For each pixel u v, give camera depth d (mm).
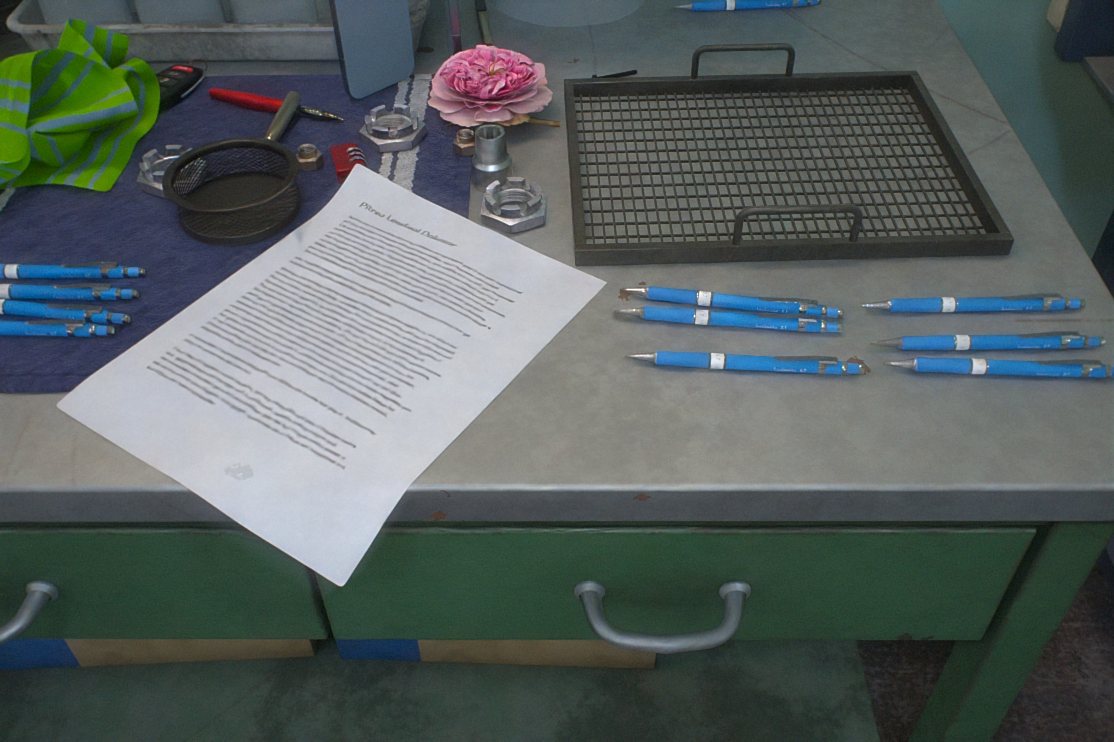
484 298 682
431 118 845
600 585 675
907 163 796
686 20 978
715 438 592
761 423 600
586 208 758
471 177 789
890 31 956
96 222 745
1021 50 1205
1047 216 744
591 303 680
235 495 568
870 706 1134
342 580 569
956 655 786
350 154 780
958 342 636
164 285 692
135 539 647
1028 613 693
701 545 647
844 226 738
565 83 865
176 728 1125
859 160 800
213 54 918
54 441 597
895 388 620
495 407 612
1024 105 1255
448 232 729
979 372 622
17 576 676
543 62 921
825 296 682
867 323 662
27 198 768
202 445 591
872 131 826
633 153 811
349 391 617
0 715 1139
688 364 630
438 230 732
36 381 627
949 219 738
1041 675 1362
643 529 639
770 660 1176
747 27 966
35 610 672
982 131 828
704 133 825
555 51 936
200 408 610
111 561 664
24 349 648
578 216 727
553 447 589
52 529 644
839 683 1154
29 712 1141
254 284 691
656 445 589
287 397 615
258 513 565
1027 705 1332
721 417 604
